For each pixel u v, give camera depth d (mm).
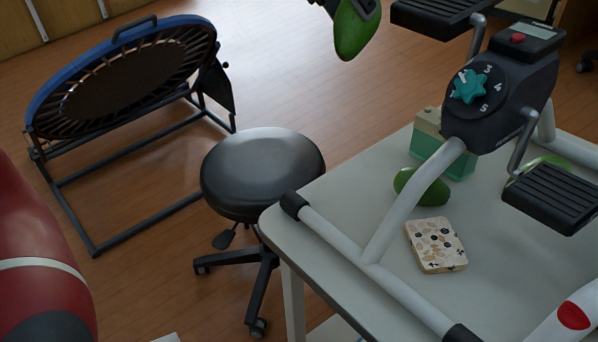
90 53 1309
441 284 616
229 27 2951
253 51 2690
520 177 578
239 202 1139
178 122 2223
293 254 685
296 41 2699
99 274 1699
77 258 1769
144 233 1809
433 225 667
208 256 1554
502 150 772
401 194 580
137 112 2091
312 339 1073
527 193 559
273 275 1585
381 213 715
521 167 684
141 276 1664
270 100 2318
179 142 2185
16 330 346
